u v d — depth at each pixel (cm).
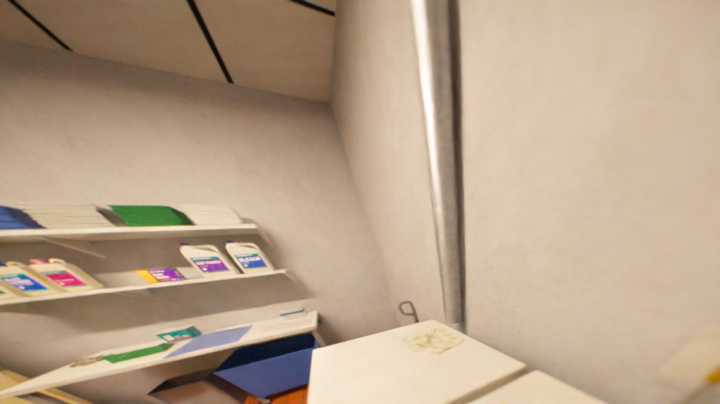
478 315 92.0
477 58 45.4
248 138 120.2
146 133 103.9
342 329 218.3
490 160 53.6
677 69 26.2
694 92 25.9
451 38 48.2
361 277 197.7
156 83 98.2
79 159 99.1
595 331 50.3
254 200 135.0
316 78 109.7
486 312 85.7
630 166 33.3
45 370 131.1
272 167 131.0
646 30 26.8
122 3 72.6
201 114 108.5
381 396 55.0
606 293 44.5
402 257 141.0
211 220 115.9
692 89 26.0
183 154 112.4
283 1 76.6
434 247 98.2
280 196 140.0
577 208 42.1
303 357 162.5
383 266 195.3
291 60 98.7
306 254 165.6
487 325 89.4
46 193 99.8
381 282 210.6
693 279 33.0
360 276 196.7
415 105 67.5
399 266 155.0
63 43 82.9
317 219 156.7
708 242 30.2
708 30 23.6
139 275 119.5
